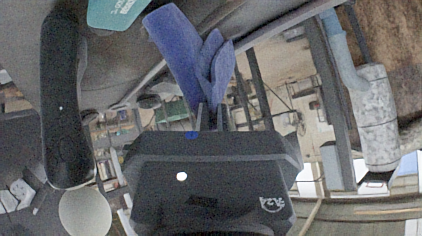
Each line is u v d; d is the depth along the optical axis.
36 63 0.154
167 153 0.105
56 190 0.775
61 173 0.089
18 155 0.612
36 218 0.594
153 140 0.111
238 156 0.111
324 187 7.060
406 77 1.241
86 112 0.454
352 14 1.213
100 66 0.253
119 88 0.389
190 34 0.175
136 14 0.124
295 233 6.048
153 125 10.812
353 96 1.304
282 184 0.101
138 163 0.102
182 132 0.121
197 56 0.184
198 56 0.184
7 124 0.576
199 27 0.213
